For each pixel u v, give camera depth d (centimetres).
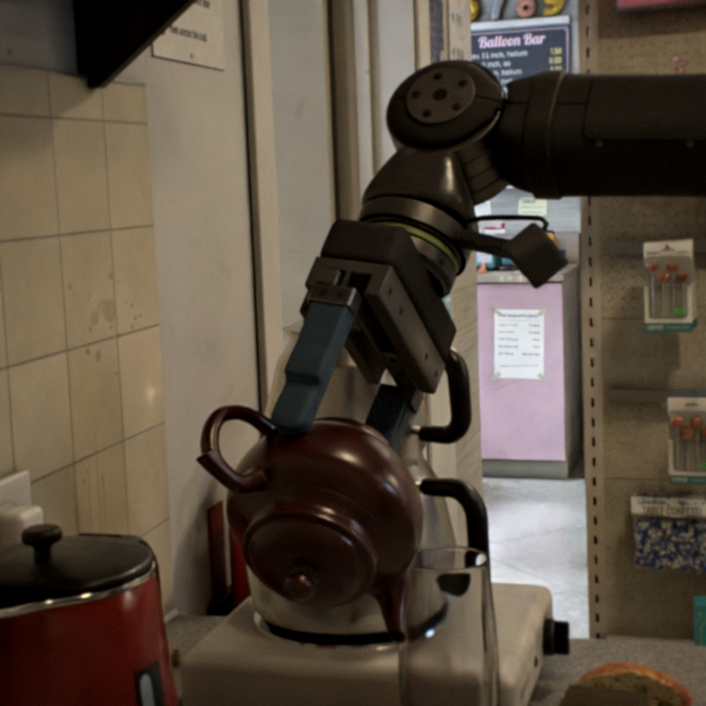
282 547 68.6
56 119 116.5
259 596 112.5
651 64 323.1
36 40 115.2
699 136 74.8
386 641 109.1
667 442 333.5
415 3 248.3
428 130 79.4
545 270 73.1
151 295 135.1
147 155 134.3
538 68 620.4
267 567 69.8
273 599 110.7
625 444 336.4
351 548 68.3
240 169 162.0
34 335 112.7
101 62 121.5
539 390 581.8
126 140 129.8
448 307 274.3
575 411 619.5
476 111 79.1
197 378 148.9
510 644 108.2
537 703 113.8
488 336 584.9
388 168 79.5
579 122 77.4
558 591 434.6
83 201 121.2
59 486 116.8
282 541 68.4
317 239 253.5
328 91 251.6
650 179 77.0
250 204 165.3
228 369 158.0
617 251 327.6
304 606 108.8
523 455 587.5
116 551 82.4
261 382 167.6
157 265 138.7
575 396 619.8
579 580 445.4
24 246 111.2
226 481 68.0
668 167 75.9
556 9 612.6
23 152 111.1
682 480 319.7
